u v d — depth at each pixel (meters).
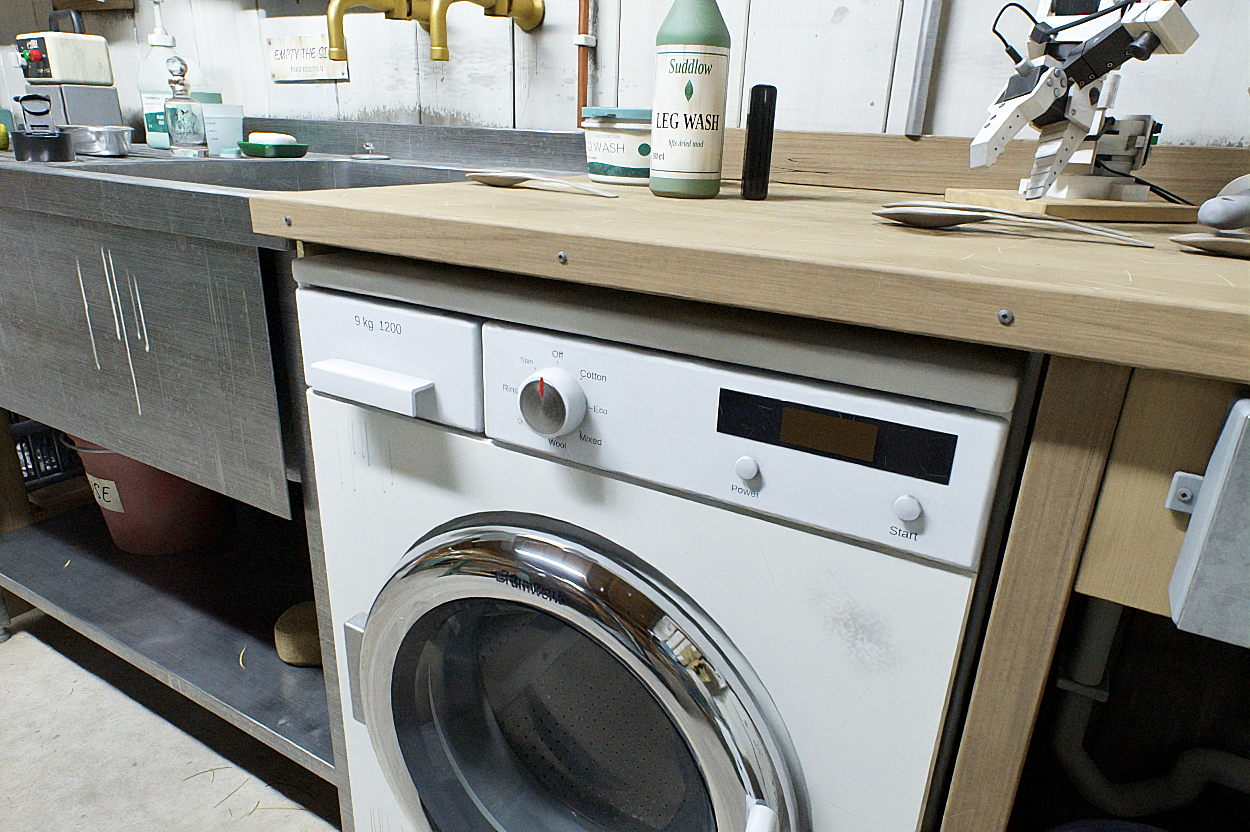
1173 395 0.403
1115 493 0.430
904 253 0.488
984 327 0.414
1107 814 1.131
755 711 0.572
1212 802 1.055
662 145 0.786
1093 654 1.008
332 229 0.636
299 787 1.215
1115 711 1.084
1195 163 0.854
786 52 1.051
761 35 1.061
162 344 0.883
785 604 0.552
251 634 1.243
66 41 1.480
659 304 0.582
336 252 0.759
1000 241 0.564
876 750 0.549
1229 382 0.390
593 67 1.196
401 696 0.760
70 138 1.096
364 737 0.876
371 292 0.667
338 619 0.835
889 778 0.551
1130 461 0.421
